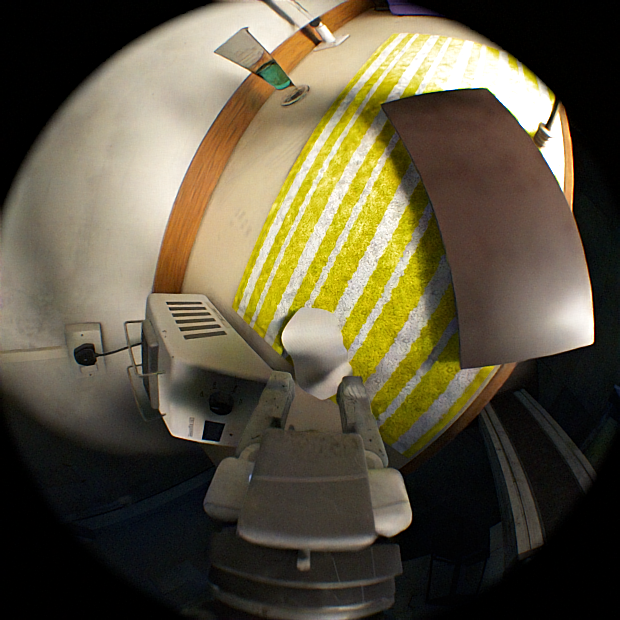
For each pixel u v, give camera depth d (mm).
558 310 69
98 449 316
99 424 316
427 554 656
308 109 198
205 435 227
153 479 646
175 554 603
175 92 135
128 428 424
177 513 1048
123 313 310
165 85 111
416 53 84
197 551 761
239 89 196
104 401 323
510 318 95
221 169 303
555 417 421
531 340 84
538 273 79
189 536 879
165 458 664
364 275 174
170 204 284
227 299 290
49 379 161
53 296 151
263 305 242
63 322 184
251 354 235
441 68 79
